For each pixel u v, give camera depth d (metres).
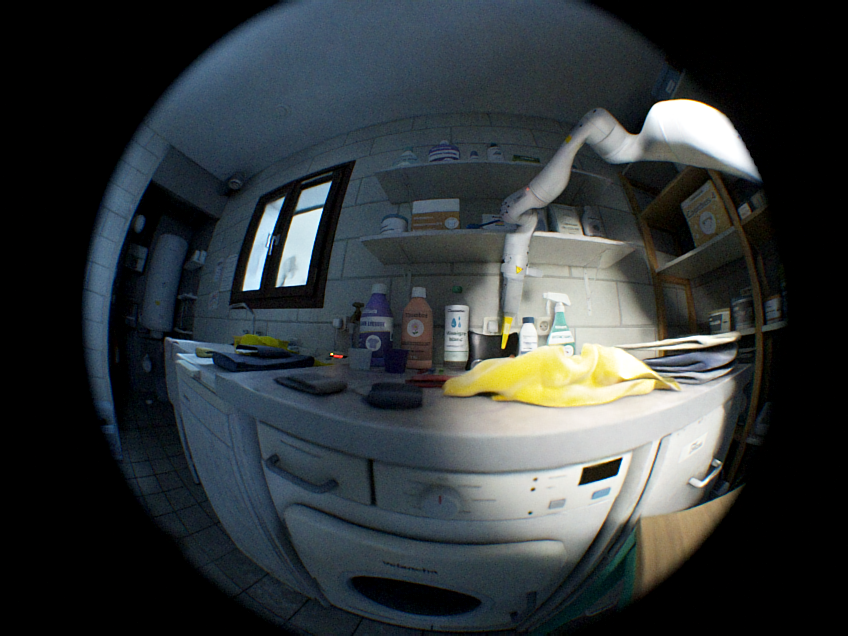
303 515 0.189
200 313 1.168
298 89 0.634
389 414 0.202
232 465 0.224
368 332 0.638
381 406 0.222
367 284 0.910
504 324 0.584
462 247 0.721
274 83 0.496
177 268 1.195
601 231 0.654
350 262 0.943
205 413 0.251
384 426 0.168
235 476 0.220
